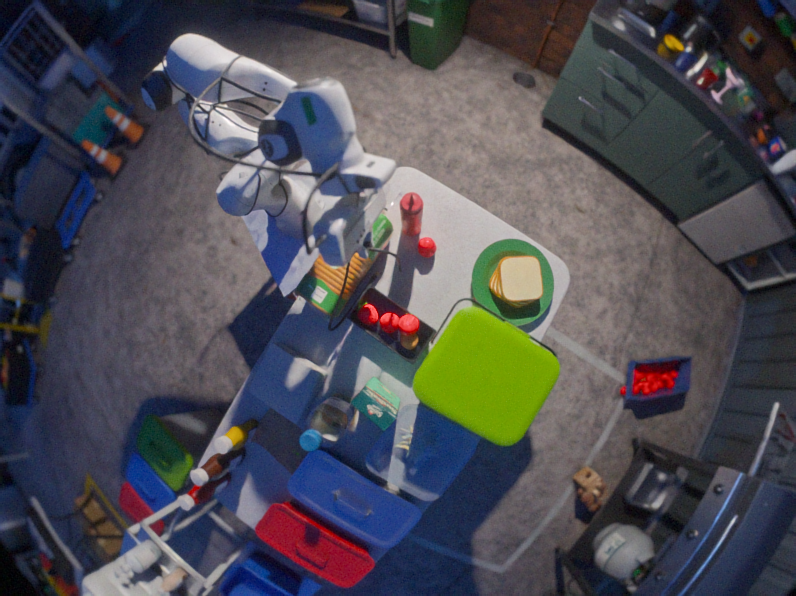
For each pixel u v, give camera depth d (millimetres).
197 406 1338
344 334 743
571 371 1405
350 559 528
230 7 2163
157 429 827
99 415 1250
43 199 1315
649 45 835
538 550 1127
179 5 2401
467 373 508
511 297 713
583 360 1417
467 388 502
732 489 443
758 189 869
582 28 1383
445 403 496
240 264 1543
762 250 1072
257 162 614
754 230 1042
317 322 750
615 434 1303
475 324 529
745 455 527
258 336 1449
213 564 1027
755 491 355
